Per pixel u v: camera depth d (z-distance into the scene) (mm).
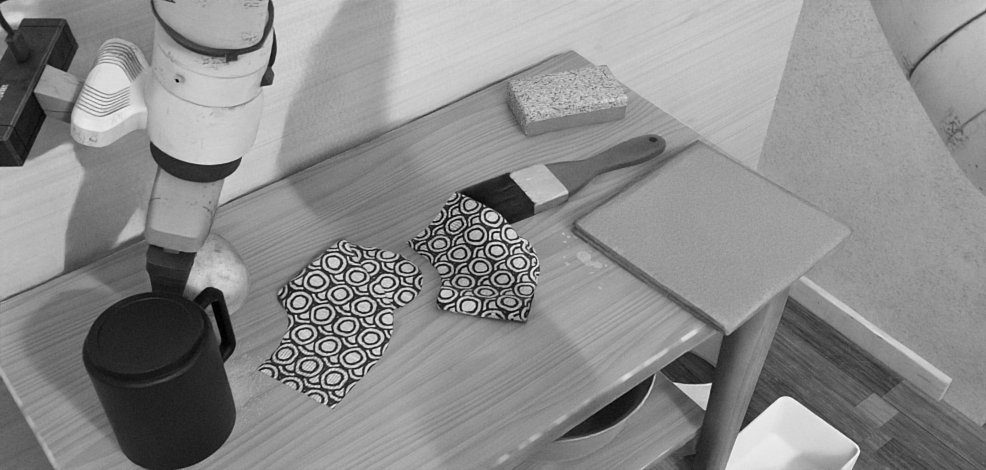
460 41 1031
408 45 988
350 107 987
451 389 781
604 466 1127
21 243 847
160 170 693
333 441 746
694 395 1362
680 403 1190
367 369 792
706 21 1295
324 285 850
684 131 1017
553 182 934
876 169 1446
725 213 913
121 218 894
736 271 858
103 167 852
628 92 1064
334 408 768
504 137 1008
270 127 938
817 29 1419
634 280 867
